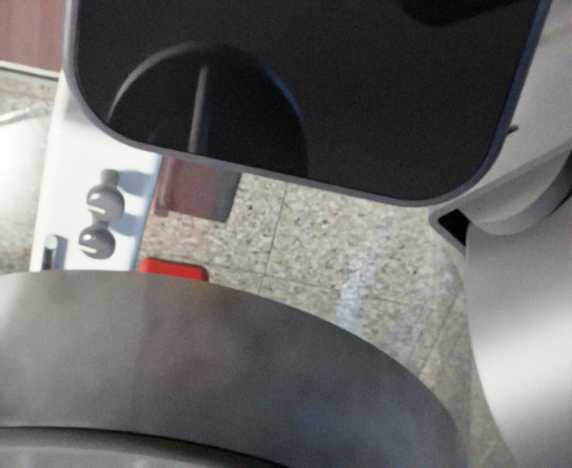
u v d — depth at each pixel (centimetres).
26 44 99.3
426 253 201.7
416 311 215.0
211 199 90.8
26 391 24.1
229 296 25.2
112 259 55.8
